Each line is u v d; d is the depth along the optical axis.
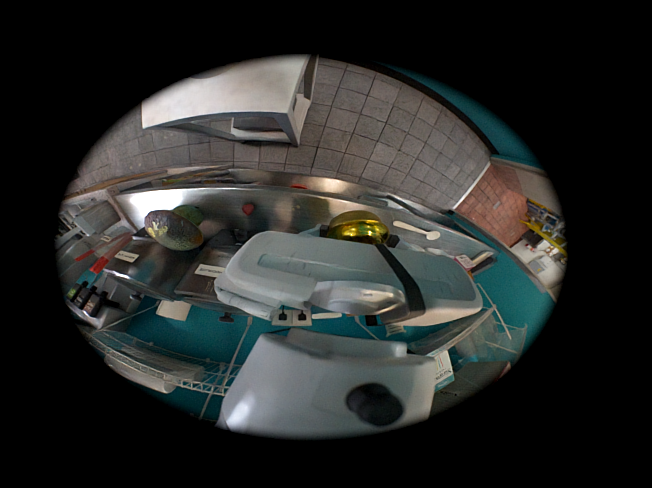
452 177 0.761
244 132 0.426
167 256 0.195
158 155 0.473
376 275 0.078
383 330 0.519
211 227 0.266
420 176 0.825
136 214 0.187
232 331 0.409
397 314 0.065
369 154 0.715
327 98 0.337
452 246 0.383
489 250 0.460
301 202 0.230
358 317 0.577
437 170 0.738
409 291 0.051
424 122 0.385
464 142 0.412
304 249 0.098
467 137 0.357
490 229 1.394
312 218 0.265
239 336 0.398
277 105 0.120
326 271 0.082
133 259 0.134
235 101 0.094
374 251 0.096
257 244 0.103
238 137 0.452
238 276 0.074
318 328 0.503
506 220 1.132
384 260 0.087
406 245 0.117
